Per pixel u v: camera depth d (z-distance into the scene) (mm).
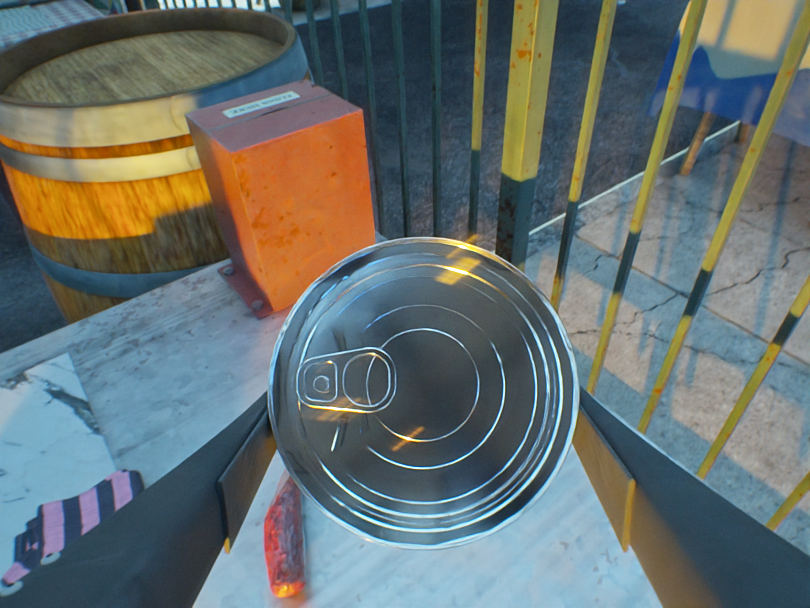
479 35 958
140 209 867
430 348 140
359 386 138
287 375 138
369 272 145
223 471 109
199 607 443
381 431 135
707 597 78
